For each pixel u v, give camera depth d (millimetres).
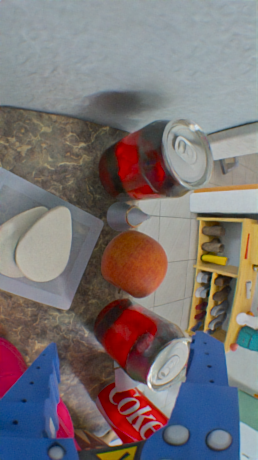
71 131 190
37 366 69
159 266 178
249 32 65
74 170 196
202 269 1688
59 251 175
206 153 154
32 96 149
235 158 1752
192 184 149
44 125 176
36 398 51
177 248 1562
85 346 215
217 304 1580
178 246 1566
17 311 175
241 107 146
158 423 160
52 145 182
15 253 154
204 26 70
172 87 137
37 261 164
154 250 178
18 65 105
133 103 168
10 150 162
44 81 129
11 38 77
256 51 78
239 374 1454
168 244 1508
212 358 73
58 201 191
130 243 178
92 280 215
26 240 158
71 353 206
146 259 172
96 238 213
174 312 1612
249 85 113
